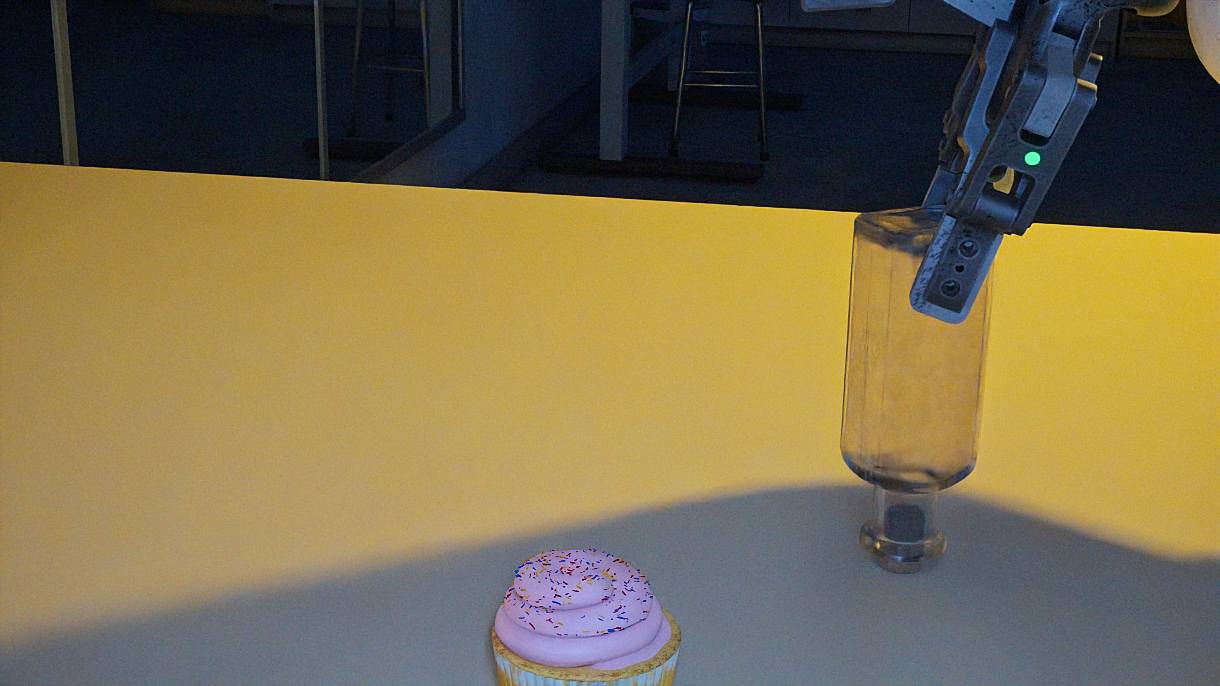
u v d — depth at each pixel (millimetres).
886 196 4414
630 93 5579
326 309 1013
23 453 796
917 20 6593
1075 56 582
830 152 4910
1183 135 5227
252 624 643
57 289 1042
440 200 1270
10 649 622
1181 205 4376
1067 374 926
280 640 631
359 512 740
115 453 798
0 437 814
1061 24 583
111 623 642
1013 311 1032
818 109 5527
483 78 4198
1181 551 717
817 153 4894
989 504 760
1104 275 1110
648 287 1067
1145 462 809
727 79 6030
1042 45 582
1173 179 4656
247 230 1180
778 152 4898
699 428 841
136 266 1092
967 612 662
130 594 664
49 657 617
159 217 1209
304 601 661
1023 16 609
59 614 648
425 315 1005
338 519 733
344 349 945
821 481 781
